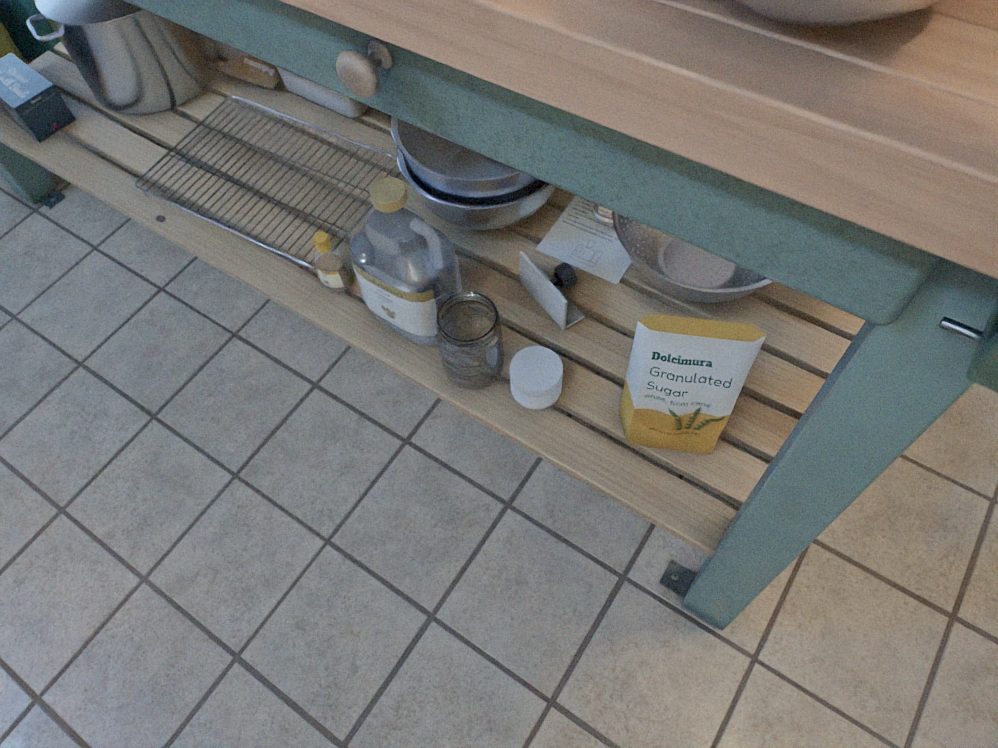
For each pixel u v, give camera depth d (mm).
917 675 991
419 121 545
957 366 438
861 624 1029
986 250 288
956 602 1038
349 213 1208
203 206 1240
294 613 1086
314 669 1043
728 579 882
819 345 1019
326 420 1254
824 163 301
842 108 289
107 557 1151
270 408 1274
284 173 1242
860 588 1055
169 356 1346
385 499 1171
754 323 1044
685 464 939
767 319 1047
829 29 316
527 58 352
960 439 1164
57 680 1058
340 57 492
